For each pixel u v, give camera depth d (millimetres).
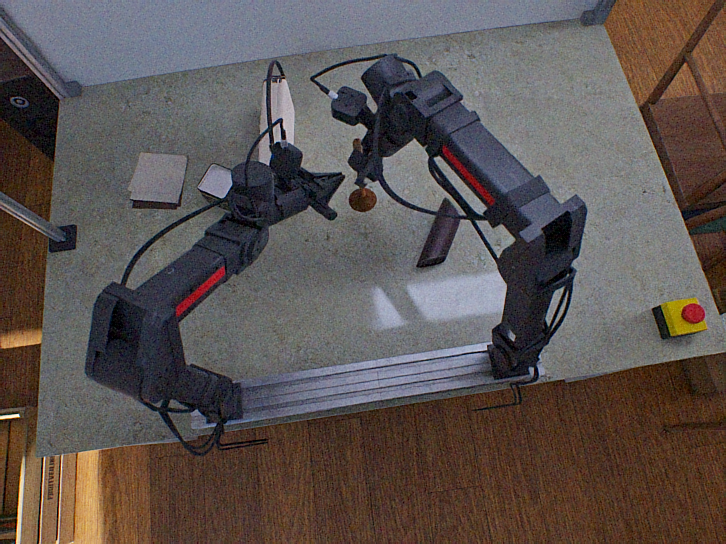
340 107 695
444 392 925
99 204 1075
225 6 1028
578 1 1154
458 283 994
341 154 1098
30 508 1366
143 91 1171
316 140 1111
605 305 970
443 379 900
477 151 544
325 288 998
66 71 1126
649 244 1009
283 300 992
